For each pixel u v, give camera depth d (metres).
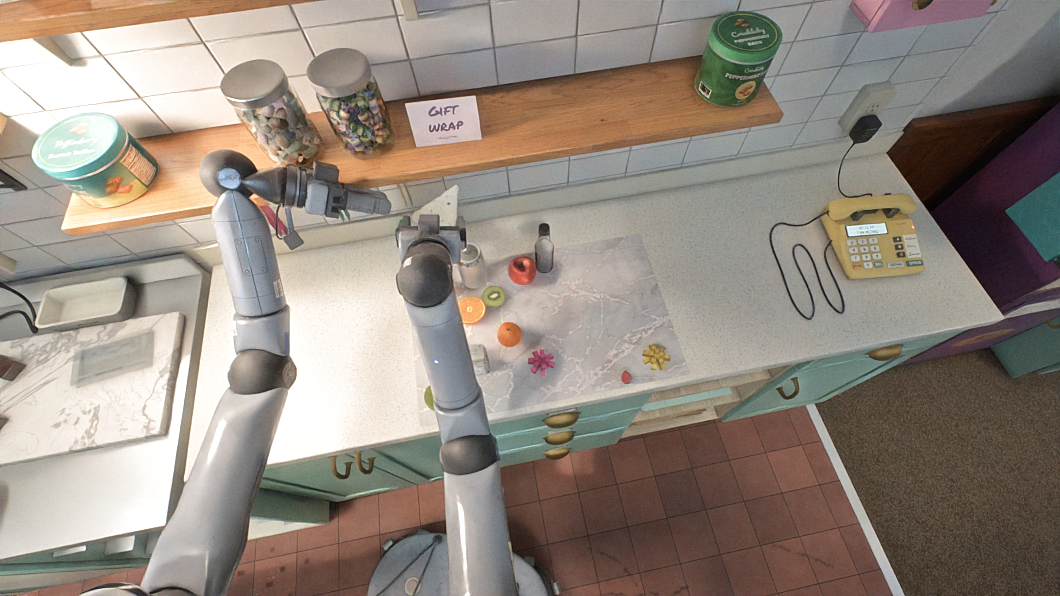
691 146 1.186
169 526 0.623
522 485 1.811
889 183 1.304
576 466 1.839
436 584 1.432
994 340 1.823
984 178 1.389
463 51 0.850
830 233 1.206
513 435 1.280
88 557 1.341
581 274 1.189
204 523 0.623
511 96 0.910
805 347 1.090
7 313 1.162
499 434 1.235
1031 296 1.367
